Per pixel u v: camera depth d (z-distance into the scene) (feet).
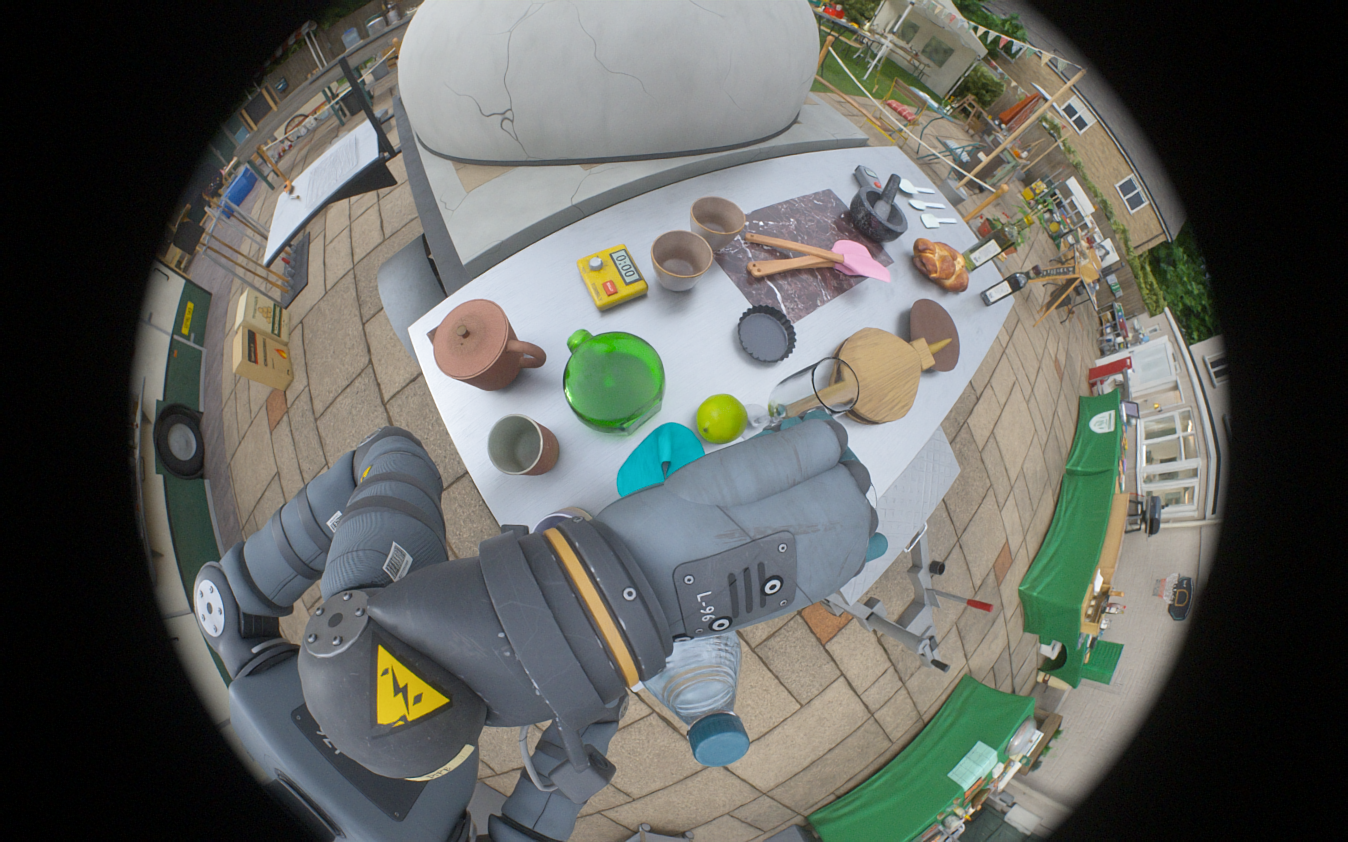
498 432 1.152
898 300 1.875
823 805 3.961
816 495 0.333
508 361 1.231
